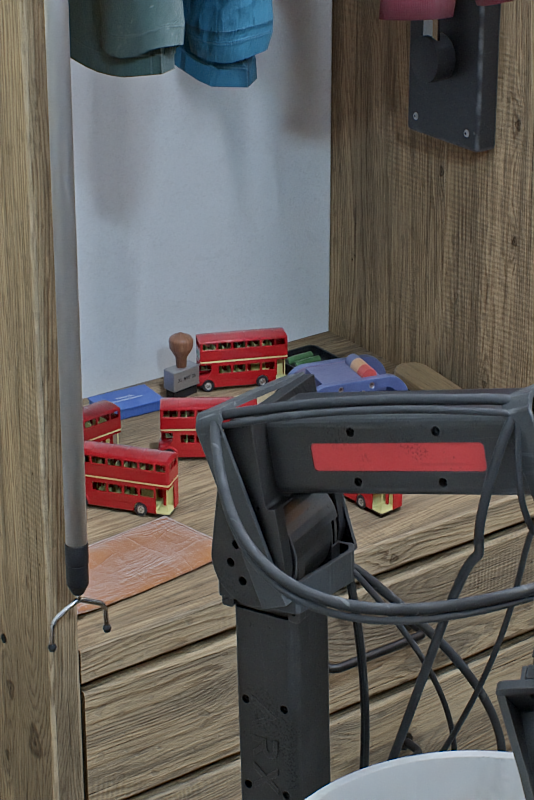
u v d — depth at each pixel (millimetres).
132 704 2047
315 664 1303
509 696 1068
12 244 1845
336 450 1209
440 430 1165
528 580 2379
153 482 2244
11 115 1793
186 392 2584
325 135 2710
